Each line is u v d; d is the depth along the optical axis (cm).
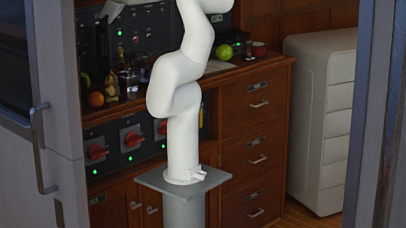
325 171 315.4
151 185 195.0
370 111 92.7
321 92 302.2
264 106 274.9
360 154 95.6
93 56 245.1
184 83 181.5
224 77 249.2
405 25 78.3
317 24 365.8
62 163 153.3
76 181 152.1
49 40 143.3
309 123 314.7
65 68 141.7
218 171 203.8
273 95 277.4
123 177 227.2
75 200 153.6
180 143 191.7
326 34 326.9
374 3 87.4
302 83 314.3
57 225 163.8
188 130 190.6
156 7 261.3
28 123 164.4
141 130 234.6
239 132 267.3
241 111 264.7
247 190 281.7
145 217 240.4
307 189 326.5
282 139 290.7
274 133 285.1
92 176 223.4
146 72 240.0
